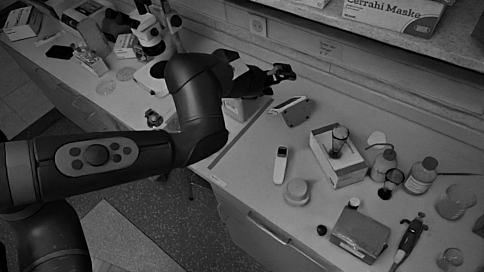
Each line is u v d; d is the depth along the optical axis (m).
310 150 1.117
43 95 2.413
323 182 1.039
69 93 1.547
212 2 1.321
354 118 1.181
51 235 0.689
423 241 0.900
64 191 0.437
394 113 1.171
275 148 1.138
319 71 1.264
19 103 2.300
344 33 1.069
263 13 1.189
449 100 0.963
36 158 0.412
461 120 1.042
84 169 0.439
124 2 1.856
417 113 1.108
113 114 1.324
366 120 1.170
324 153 1.006
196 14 1.530
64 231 0.709
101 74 1.477
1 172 0.392
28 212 0.659
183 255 1.839
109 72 1.491
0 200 0.399
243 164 1.111
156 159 0.496
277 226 0.975
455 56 0.631
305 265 1.155
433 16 0.623
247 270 1.754
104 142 0.462
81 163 0.435
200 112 0.558
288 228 0.960
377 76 1.063
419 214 0.930
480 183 0.984
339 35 1.066
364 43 1.028
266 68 1.396
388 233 0.923
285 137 1.162
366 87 1.189
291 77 0.779
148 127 1.261
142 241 1.915
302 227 0.957
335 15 0.745
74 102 1.705
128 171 0.477
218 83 0.601
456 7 0.715
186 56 0.574
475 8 0.706
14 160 0.403
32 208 0.661
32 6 1.782
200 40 1.568
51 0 1.731
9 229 2.059
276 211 0.996
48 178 0.417
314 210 0.985
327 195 1.010
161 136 0.512
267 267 1.628
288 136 1.163
